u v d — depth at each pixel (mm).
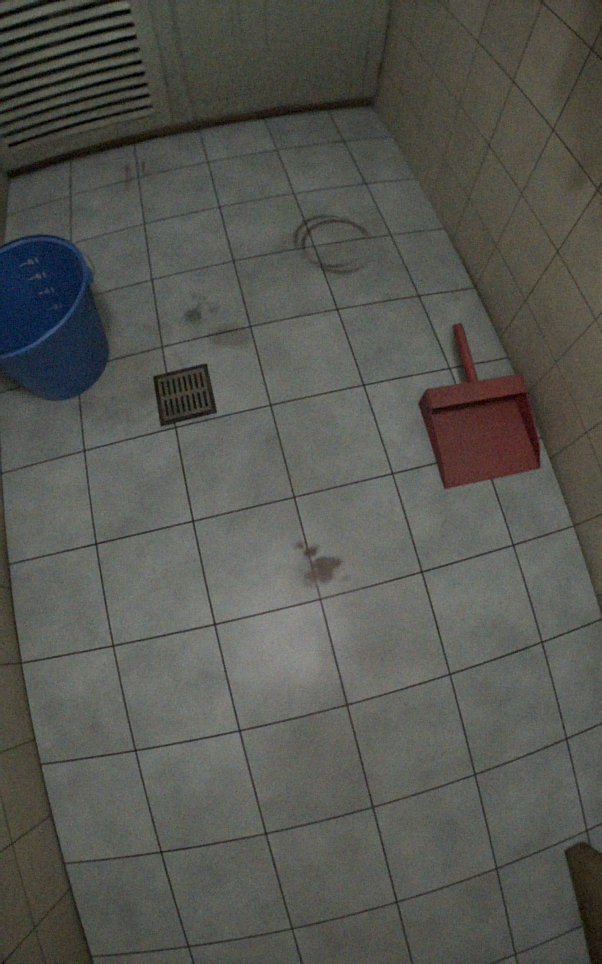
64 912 692
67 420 1002
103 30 1189
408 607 895
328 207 1164
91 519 943
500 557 919
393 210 1163
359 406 1006
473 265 1068
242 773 814
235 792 804
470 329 1061
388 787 804
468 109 862
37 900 638
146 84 1276
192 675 863
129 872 757
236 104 1179
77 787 801
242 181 1194
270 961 710
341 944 719
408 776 809
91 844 771
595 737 817
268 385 1020
